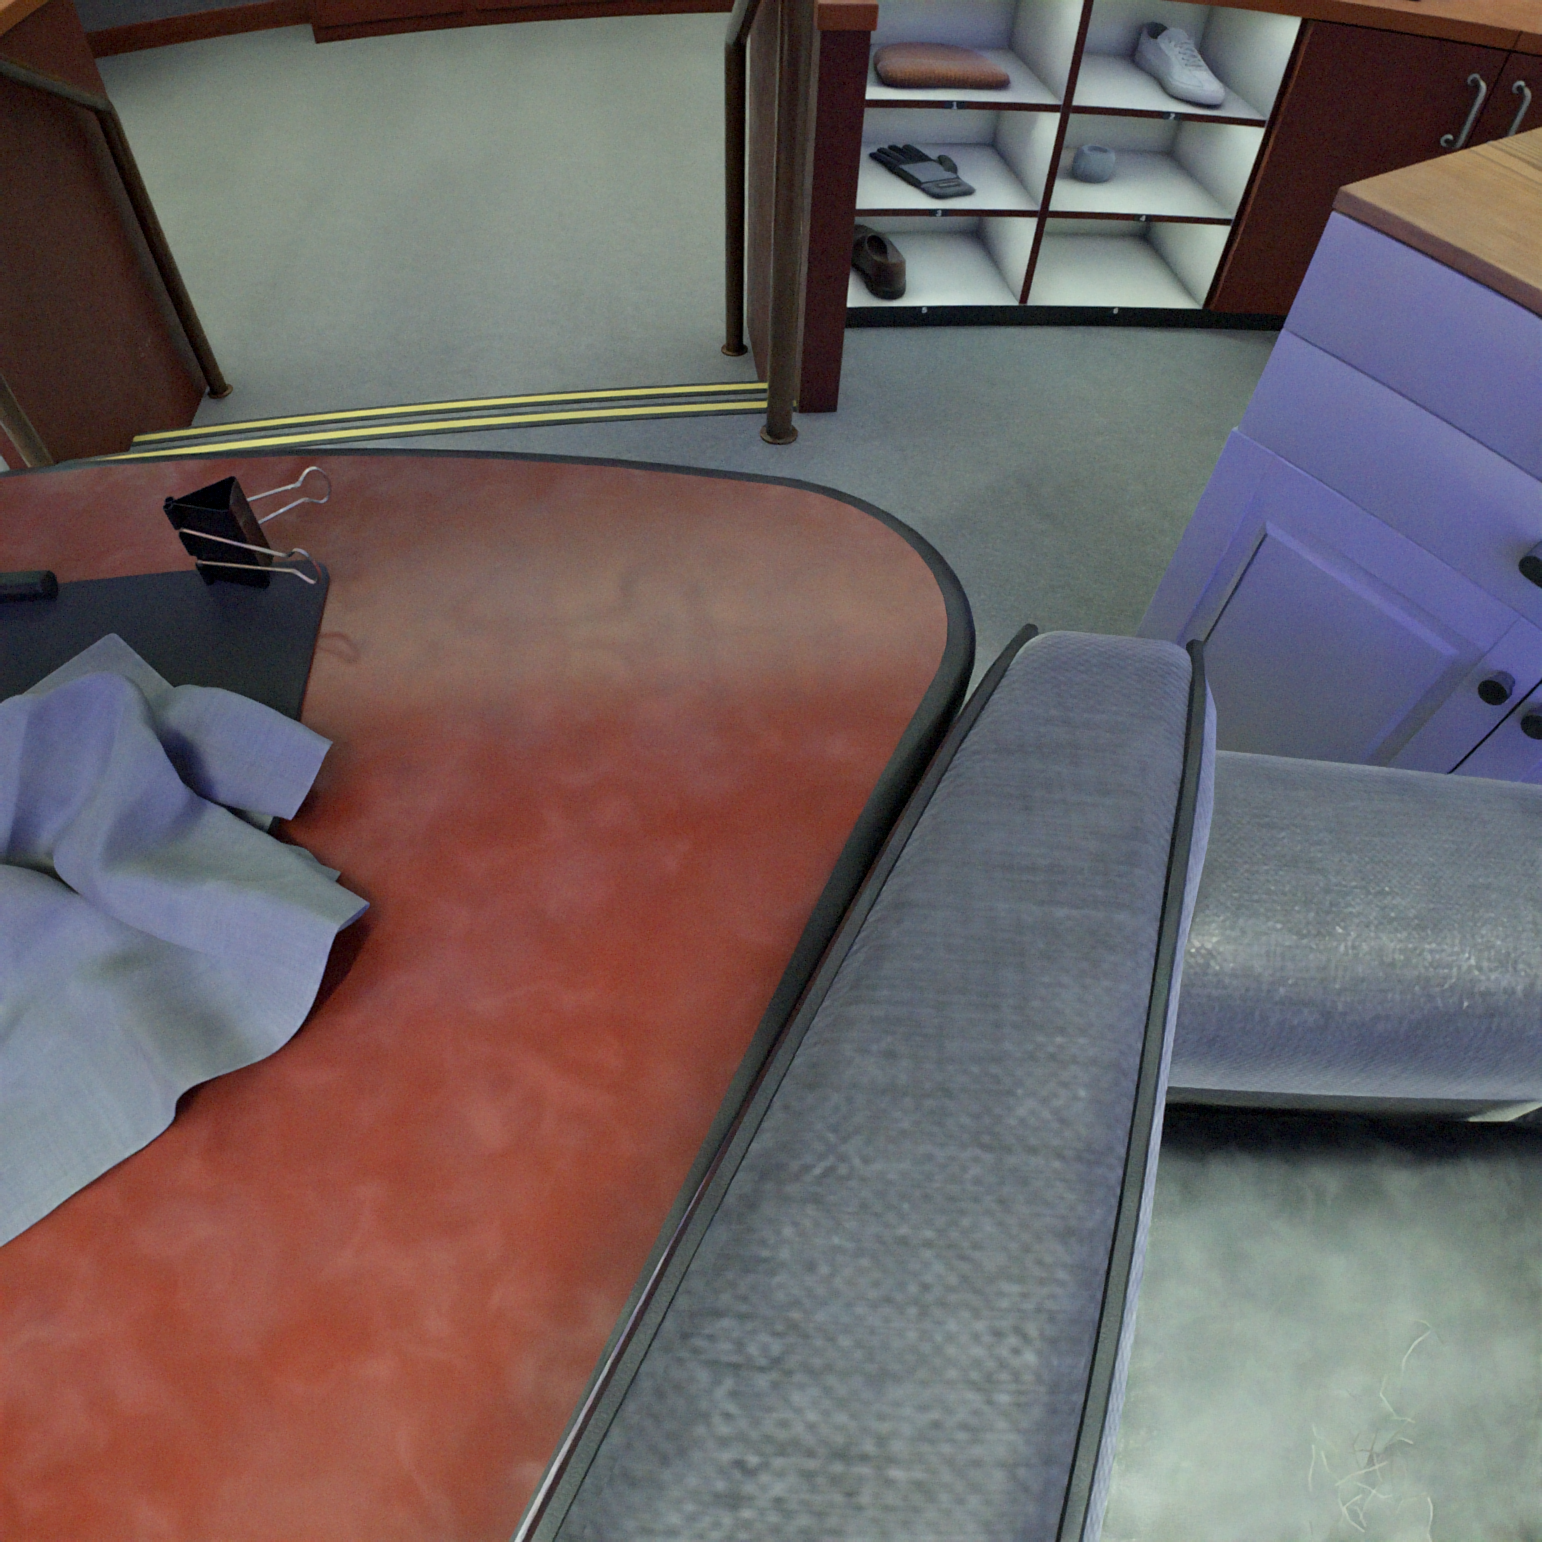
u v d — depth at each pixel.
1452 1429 0.527
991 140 1.909
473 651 0.442
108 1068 0.333
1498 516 0.799
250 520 0.445
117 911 0.336
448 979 0.356
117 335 1.935
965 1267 0.241
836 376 1.714
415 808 0.397
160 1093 0.322
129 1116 0.323
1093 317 1.950
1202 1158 0.642
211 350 2.274
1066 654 0.424
